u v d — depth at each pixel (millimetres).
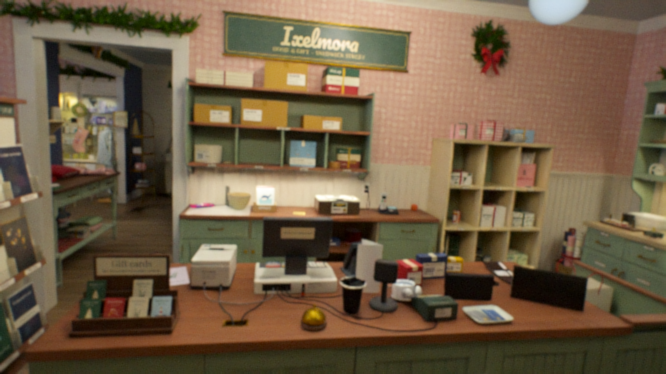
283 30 2900
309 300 1374
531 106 3381
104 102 7405
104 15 2606
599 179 3617
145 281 1154
